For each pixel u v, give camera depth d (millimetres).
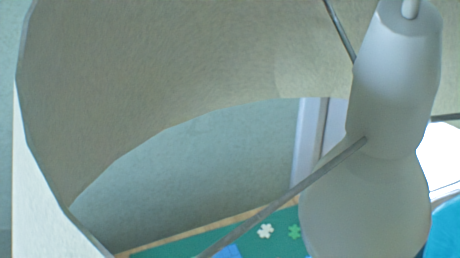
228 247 1558
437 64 302
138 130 518
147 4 428
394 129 317
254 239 1573
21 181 289
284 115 1889
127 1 414
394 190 342
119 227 1928
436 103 541
